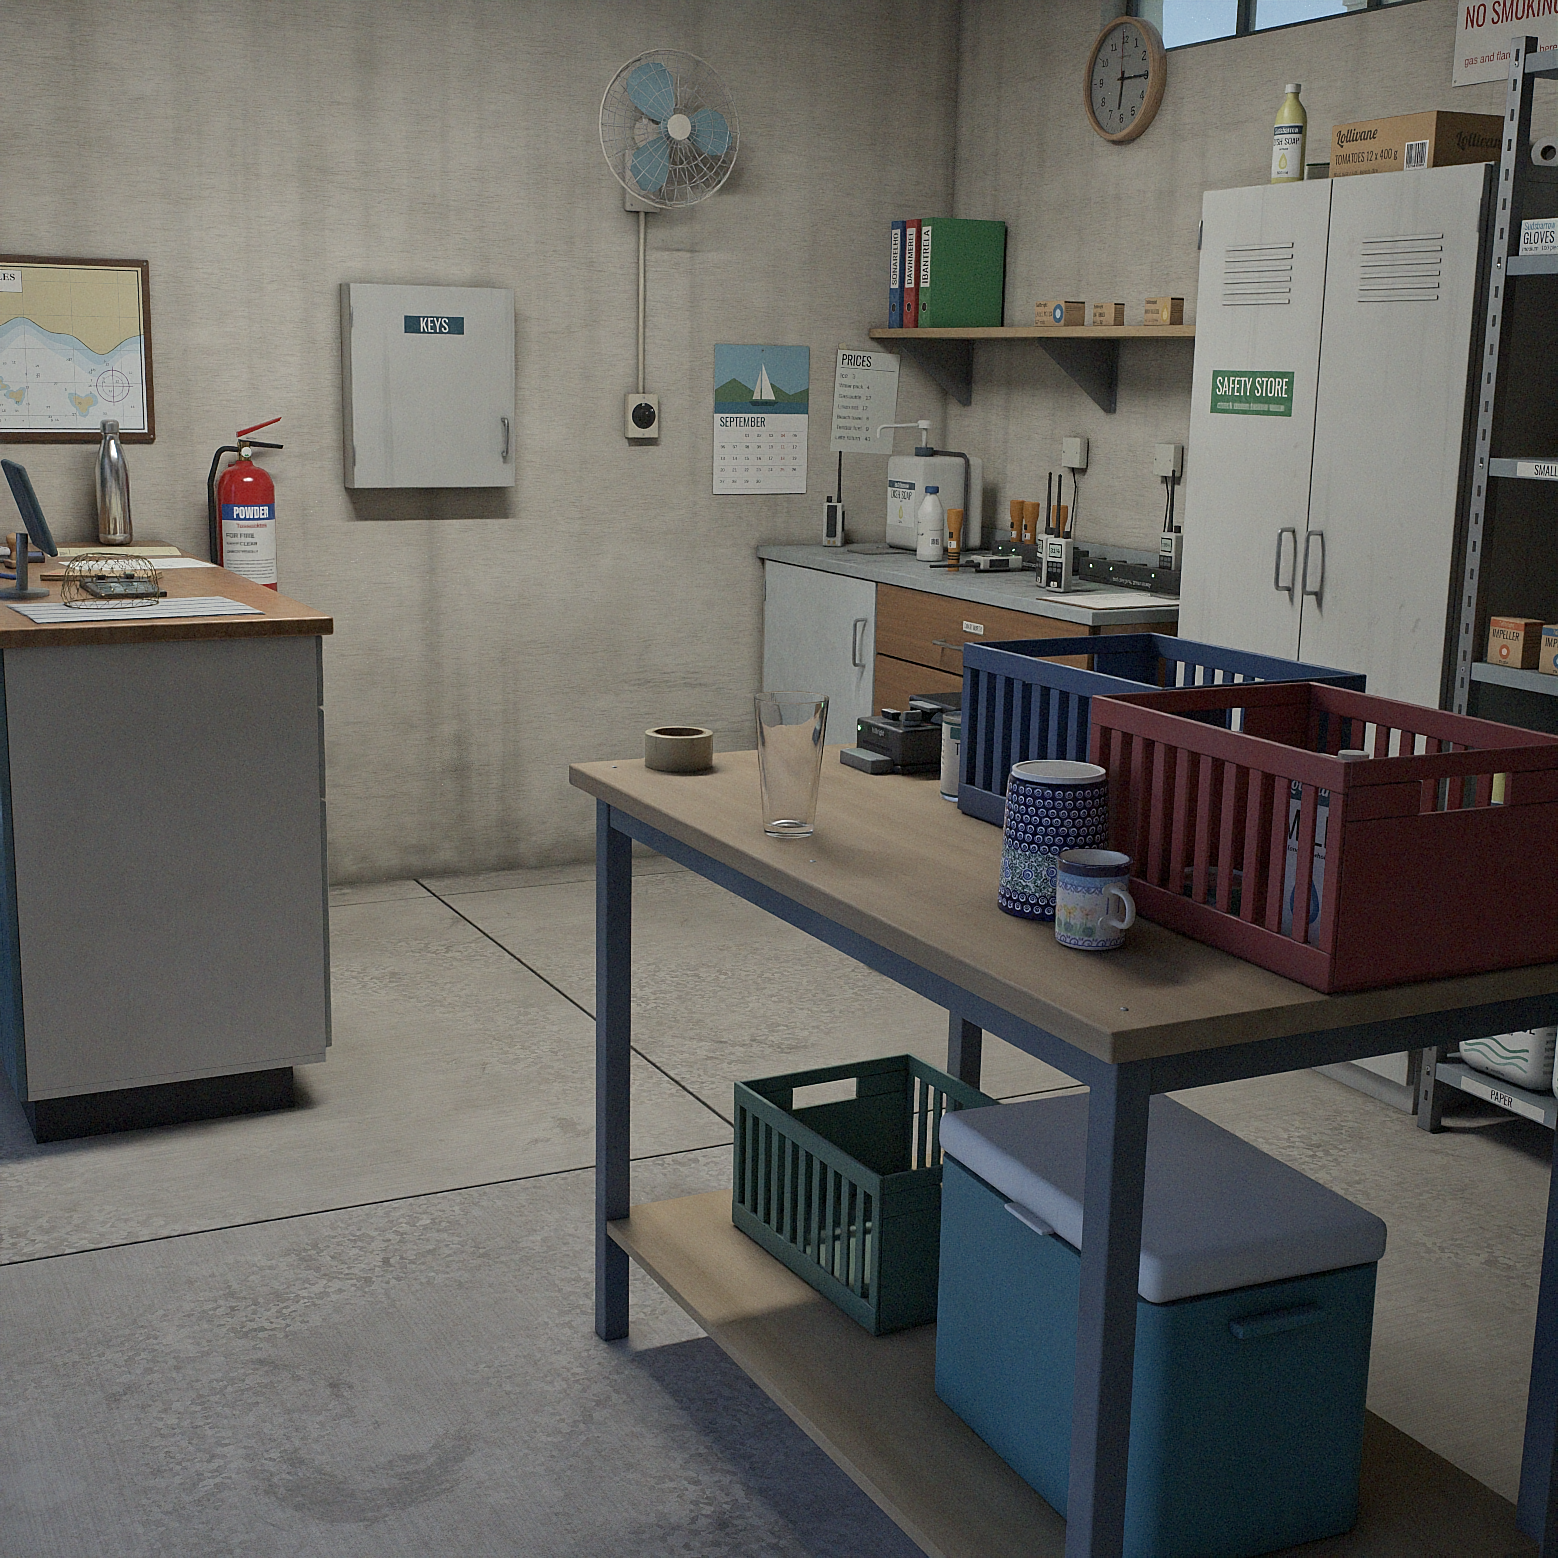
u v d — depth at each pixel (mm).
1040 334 5232
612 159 5568
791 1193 2827
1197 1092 4135
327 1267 3263
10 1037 3733
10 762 3580
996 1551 2181
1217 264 4337
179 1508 2575
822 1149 2733
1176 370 5187
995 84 5818
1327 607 4112
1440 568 3832
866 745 2953
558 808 5856
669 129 5353
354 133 5249
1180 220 5130
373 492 5445
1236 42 4895
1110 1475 1912
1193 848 2288
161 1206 3483
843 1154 2686
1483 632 3761
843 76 5827
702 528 5893
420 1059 4237
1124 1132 1841
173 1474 2653
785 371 5913
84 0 4908
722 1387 2907
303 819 3835
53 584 4186
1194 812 2279
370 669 5532
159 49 5004
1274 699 2298
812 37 5762
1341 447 4044
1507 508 3843
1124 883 2018
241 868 3799
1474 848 1936
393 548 5498
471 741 5700
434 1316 3104
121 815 3683
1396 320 3886
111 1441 2730
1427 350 3821
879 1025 4514
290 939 3867
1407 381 3872
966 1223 2404
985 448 6001
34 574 4364
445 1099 4011
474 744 5705
